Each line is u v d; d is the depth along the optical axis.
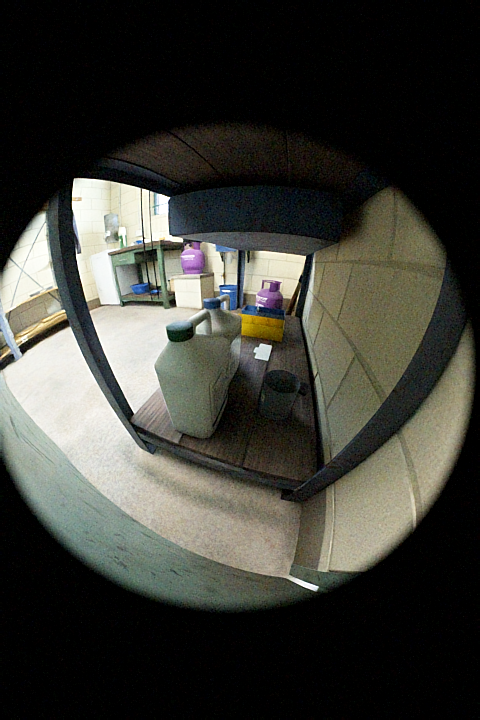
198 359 0.282
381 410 0.143
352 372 0.325
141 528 0.261
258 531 0.328
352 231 0.345
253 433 0.422
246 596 0.085
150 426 0.423
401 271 0.167
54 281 1.374
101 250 1.894
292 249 0.688
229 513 0.370
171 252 1.952
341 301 0.446
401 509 0.090
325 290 0.644
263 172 0.261
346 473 0.231
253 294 1.990
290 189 0.272
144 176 0.237
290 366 0.685
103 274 1.853
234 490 0.425
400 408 0.133
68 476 0.220
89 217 1.434
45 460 0.171
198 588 0.084
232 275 1.928
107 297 2.070
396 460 0.136
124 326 1.452
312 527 0.264
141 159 0.164
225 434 0.418
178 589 0.069
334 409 0.379
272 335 0.873
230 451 0.378
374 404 0.222
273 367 0.676
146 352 1.052
